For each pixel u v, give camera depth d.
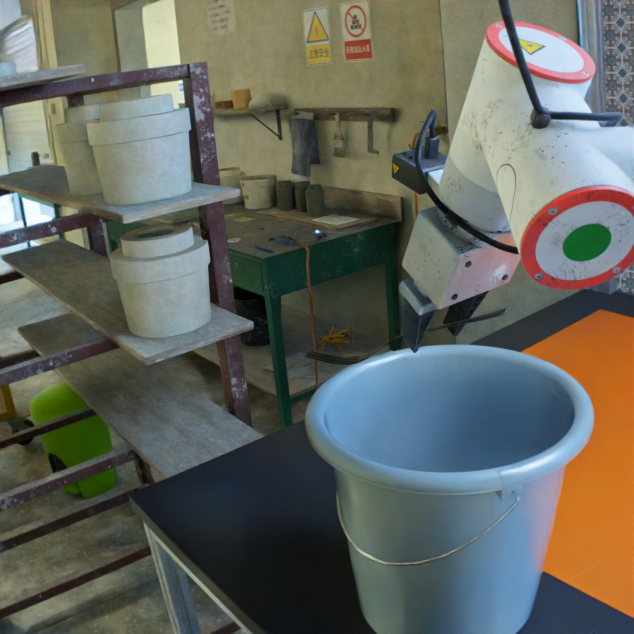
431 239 0.552
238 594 0.819
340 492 0.678
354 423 0.777
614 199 0.352
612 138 0.376
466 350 0.797
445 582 0.626
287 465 1.097
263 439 1.181
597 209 0.357
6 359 1.924
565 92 0.412
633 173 0.366
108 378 1.700
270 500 1.009
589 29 1.503
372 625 0.725
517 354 0.766
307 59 3.202
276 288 2.692
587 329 1.485
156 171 1.148
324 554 0.881
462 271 0.546
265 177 3.537
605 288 1.684
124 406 1.546
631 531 0.839
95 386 1.661
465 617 0.646
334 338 3.260
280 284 2.699
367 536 0.652
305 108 3.299
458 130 0.494
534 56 0.427
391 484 0.570
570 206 0.356
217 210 1.381
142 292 1.210
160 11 6.604
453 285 0.555
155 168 1.145
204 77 1.292
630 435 1.060
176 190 1.184
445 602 0.638
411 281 0.600
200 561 0.885
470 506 0.582
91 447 2.523
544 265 0.390
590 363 1.325
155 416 1.489
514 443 0.785
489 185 0.486
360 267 2.930
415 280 0.590
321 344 3.311
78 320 2.144
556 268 0.392
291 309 3.831
